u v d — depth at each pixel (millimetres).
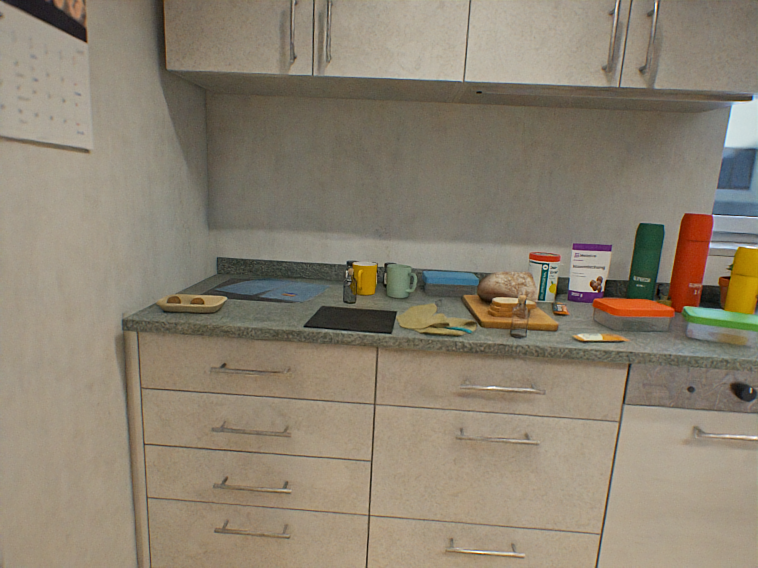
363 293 1555
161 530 1343
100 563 1214
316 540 1321
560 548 1283
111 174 1164
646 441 1208
